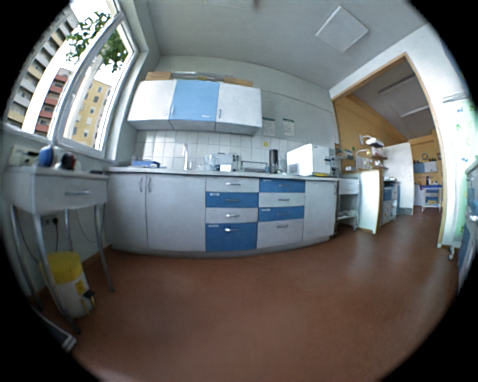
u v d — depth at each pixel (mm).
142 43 1072
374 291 498
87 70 536
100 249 503
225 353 304
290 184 1393
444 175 532
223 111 1517
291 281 849
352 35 956
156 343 283
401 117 2268
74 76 440
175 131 1683
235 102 1556
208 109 1477
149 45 1186
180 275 880
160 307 516
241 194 1270
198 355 277
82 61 445
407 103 1721
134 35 899
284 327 443
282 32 1294
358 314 384
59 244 388
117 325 286
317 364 196
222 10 982
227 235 1222
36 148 249
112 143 1144
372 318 313
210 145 1785
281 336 389
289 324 458
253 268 1071
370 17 555
